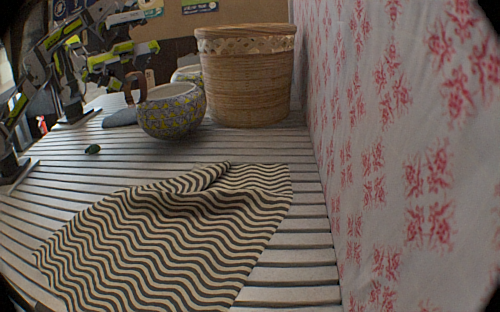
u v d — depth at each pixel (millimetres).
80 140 737
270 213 428
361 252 236
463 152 88
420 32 114
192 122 633
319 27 444
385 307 155
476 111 75
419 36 116
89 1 1813
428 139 124
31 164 584
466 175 86
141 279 312
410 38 129
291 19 976
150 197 413
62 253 332
